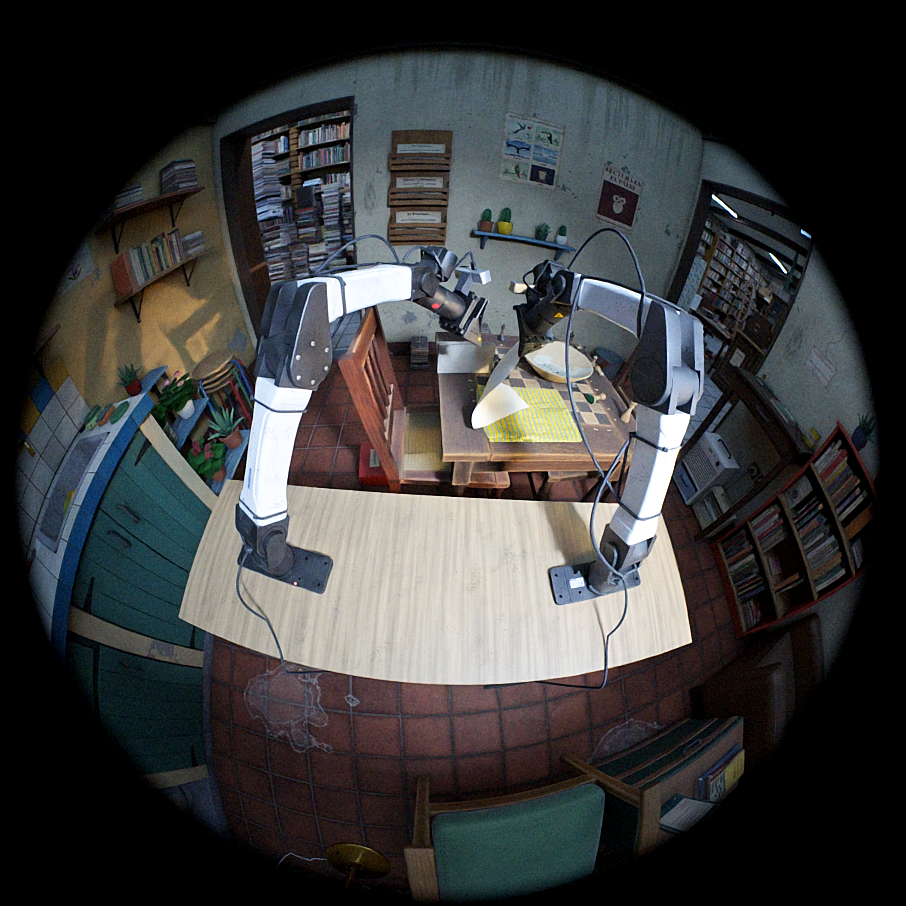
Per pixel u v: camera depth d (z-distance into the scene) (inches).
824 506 20.03
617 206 46.68
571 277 14.33
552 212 52.19
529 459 28.08
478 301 20.39
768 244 65.67
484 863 8.81
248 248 58.38
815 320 15.89
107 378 23.87
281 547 15.07
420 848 8.31
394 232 55.04
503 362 28.18
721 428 55.09
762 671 16.74
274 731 27.75
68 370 13.35
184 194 20.26
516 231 57.97
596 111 21.55
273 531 14.38
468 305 20.35
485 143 36.62
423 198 48.78
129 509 21.40
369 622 16.33
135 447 22.81
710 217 102.14
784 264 69.75
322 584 17.17
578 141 32.11
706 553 51.05
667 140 21.00
